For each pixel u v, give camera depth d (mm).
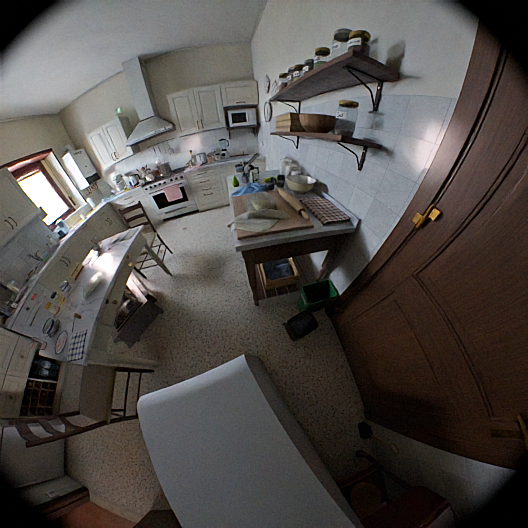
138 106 1076
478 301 147
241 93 1311
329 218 679
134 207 1245
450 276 240
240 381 279
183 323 1221
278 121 757
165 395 250
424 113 154
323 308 1231
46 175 791
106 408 384
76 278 683
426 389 264
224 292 1428
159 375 893
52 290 773
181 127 1526
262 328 1166
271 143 1580
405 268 420
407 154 280
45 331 321
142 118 1240
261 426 208
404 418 311
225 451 168
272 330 1148
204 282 1525
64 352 334
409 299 409
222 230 2140
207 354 1035
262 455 162
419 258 352
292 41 367
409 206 342
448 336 230
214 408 236
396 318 481
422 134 198
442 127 131
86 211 1628
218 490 100
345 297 873
